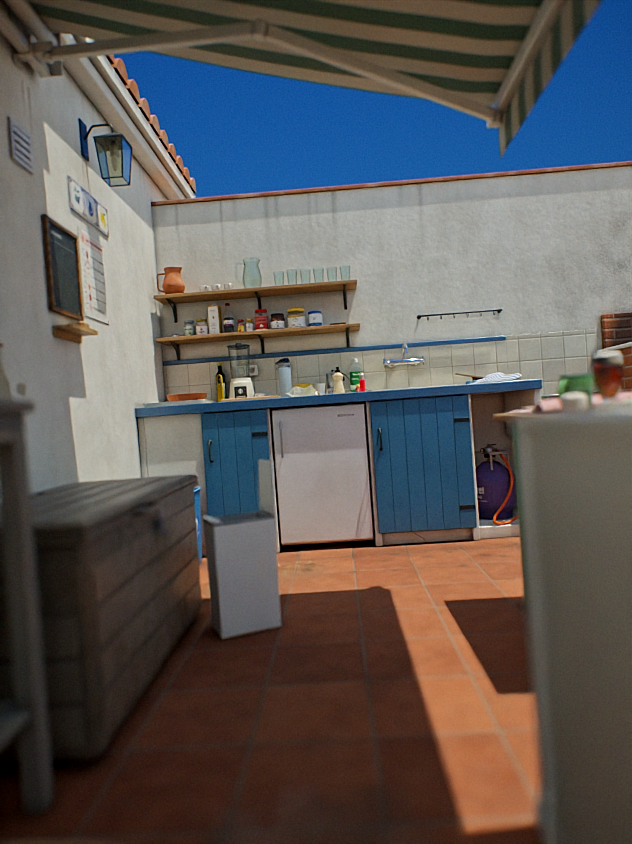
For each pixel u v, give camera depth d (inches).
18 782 52.40
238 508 133.51
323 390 151.55
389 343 156.74
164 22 85.47
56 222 99.23
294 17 78.55
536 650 37.64
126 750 56.36
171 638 76.68
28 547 48.28
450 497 131.83
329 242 156.87
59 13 89.60
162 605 73.94
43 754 48.34
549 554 36.29
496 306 155.63
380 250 156.44
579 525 32.43
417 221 155.99
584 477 31.54
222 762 53.25
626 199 154.05
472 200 155.41
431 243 155.95
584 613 32.57
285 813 45.79
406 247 156.19
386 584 104.07
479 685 64.34
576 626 33.57
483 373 155.55
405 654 73.84
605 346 153.01
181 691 68.00
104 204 123.94
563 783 36.63
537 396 131.53
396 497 132.25
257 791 48.74
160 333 158.21
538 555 37.60
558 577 35.33
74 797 49.67
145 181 154.31
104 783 51.34
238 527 84.48
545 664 37.69
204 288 152.43
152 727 60.32
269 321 157.74
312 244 157.03
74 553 53.08
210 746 56.02
